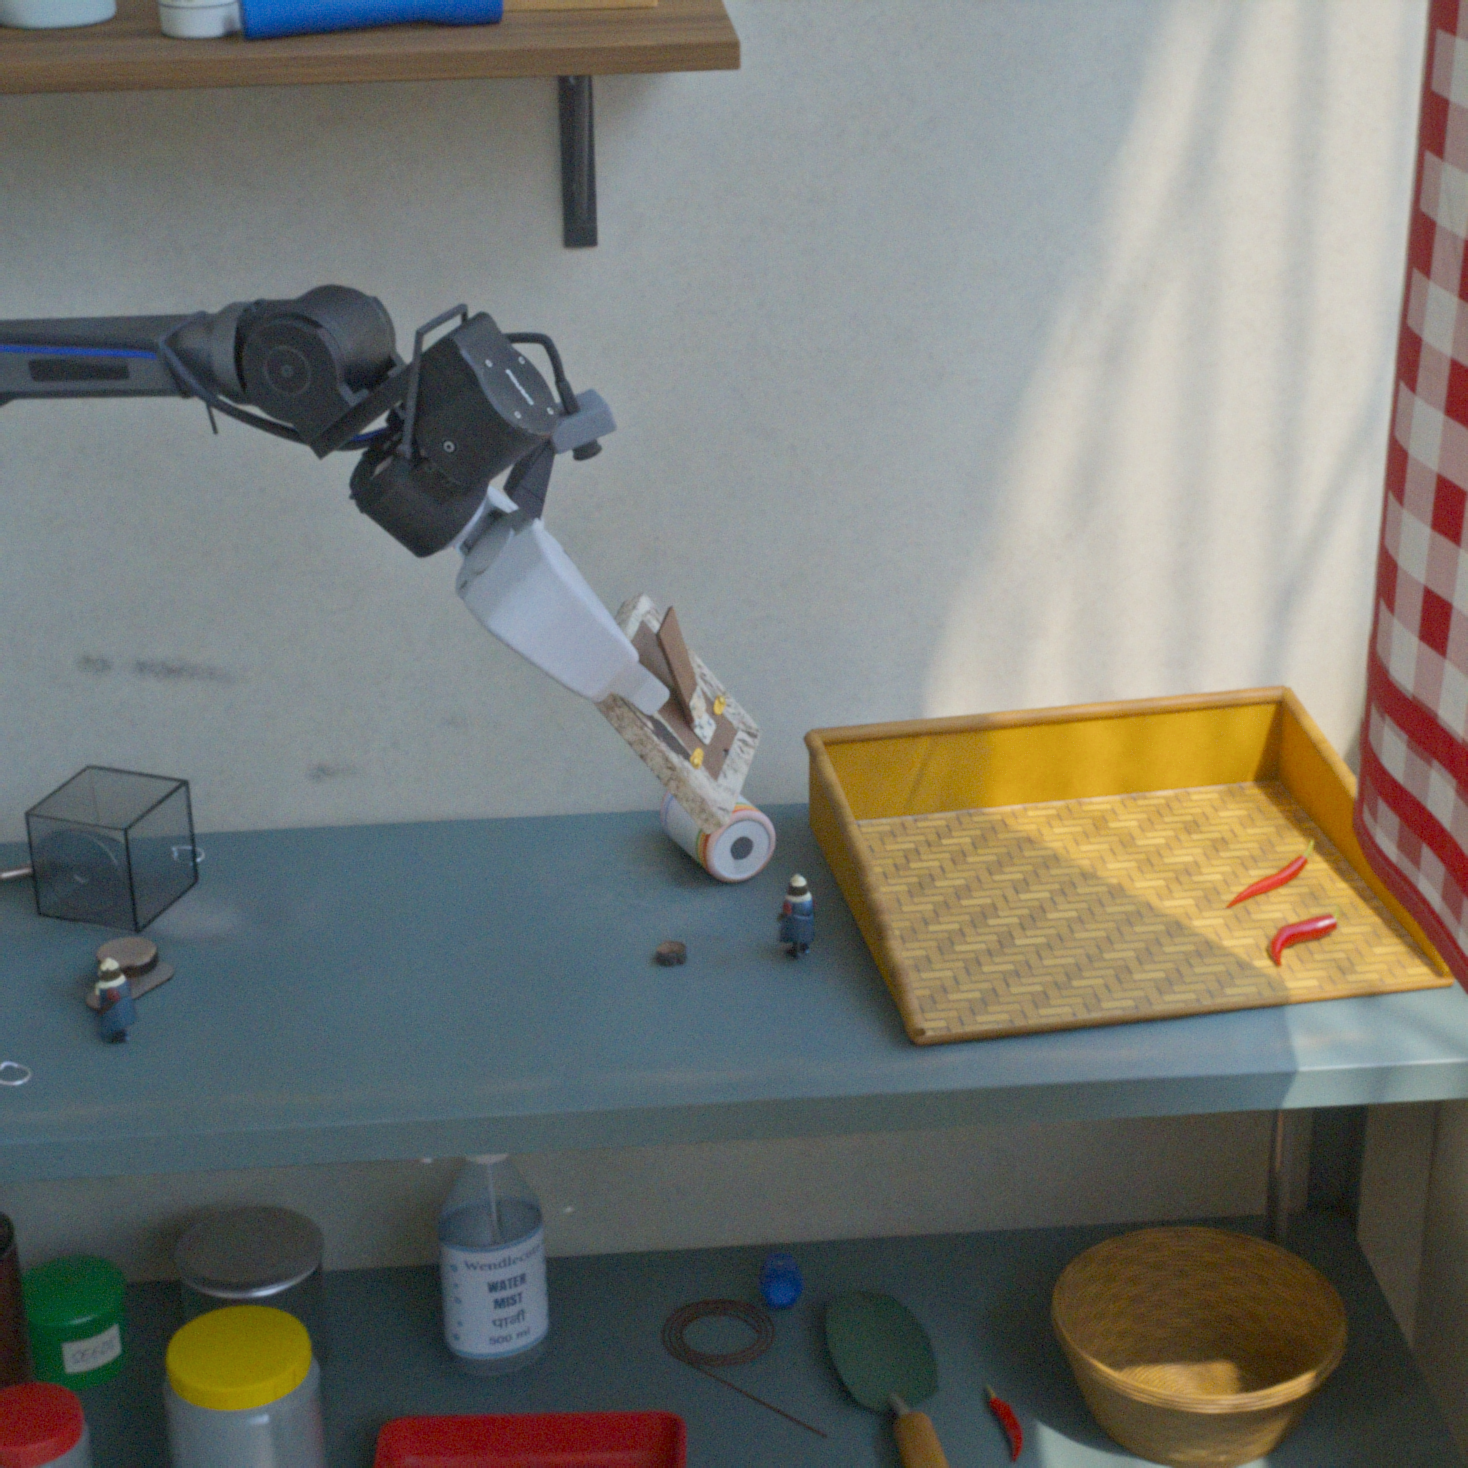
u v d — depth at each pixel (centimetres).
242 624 199.8
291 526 197.1
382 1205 219.9
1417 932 184.6
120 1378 207.3
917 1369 204.9
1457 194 141.8
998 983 181.2
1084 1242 220.7
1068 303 195.1
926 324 194.9
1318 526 203.2
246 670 201.2
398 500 152.5
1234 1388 203.2
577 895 193.7
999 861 196.3
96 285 189.3
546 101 186.7
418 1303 214.9
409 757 204.9
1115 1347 206.7
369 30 170.3
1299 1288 203.9
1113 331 196.2
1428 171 145.2
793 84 187.6
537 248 190.6
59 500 195.1
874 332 194.8
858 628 203.6
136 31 171.2
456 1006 180.5
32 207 186.9
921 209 191.6
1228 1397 190.3
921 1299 214.4
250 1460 198.8
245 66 164.6
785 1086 171.3
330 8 167.6
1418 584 149.9
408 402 150.1
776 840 200.7
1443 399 145.5
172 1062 174.9
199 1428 202.0
